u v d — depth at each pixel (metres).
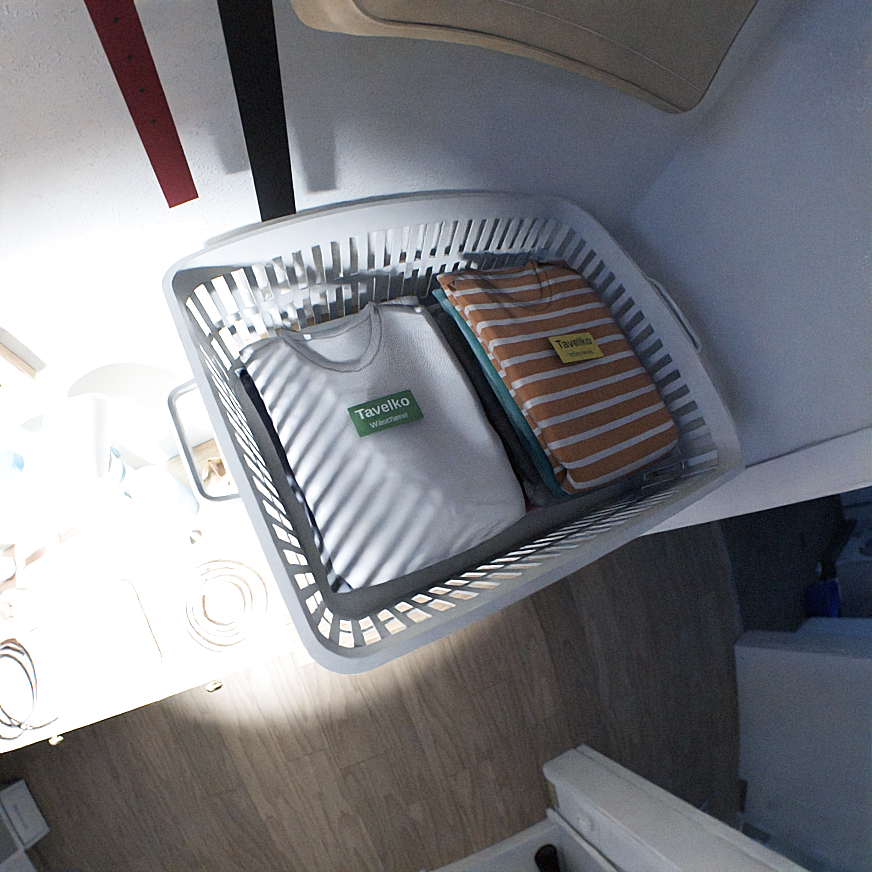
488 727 1.344
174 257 0.242
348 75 0.100
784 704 0.991
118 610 0.593
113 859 1.330
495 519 0.293
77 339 0.279
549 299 0.282
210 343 0.307
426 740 1.344
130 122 0.097
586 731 1.342
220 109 0.113
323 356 0.308
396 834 1.334
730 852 0.469
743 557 1.359
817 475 0.184
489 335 0.270
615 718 1.343
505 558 0.340
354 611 0.384
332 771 1.342
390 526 0.295
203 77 0.081
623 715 1.343
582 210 0.226
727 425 0.226
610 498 0.387
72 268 0.200
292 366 0.298
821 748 0.709
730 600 1.353
